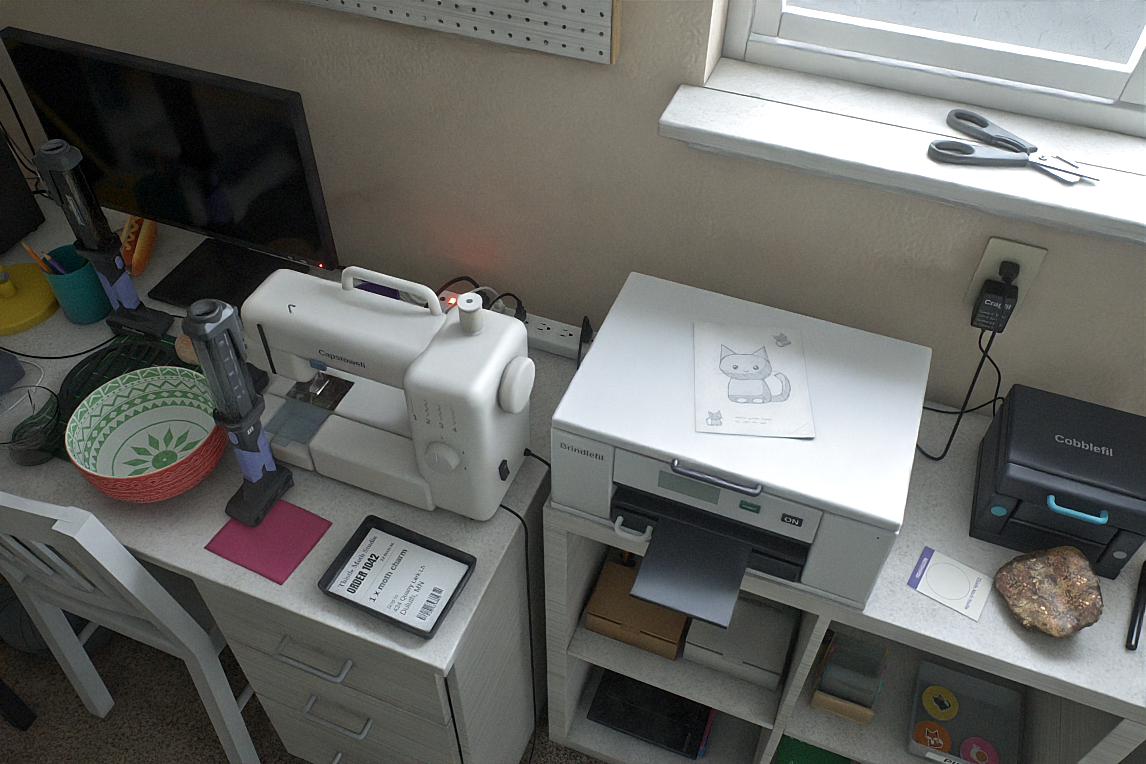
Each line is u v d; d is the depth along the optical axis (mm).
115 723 1827
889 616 1138
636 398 1133
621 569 1554
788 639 1467
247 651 1398
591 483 1172
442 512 1286
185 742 1802
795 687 1325
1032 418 1181
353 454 1260
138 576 1255
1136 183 1046
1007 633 1123
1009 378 1321
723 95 1171
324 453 1271
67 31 1548
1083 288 1183
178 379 1337
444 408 1100
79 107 1391
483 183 1437
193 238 1700
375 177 1515
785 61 1212
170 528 1265
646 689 1770
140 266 1604
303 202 1351
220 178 1382
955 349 1321
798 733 1422
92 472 1193
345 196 1572
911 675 1489
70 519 1132
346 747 1552
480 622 1243
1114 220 1004
